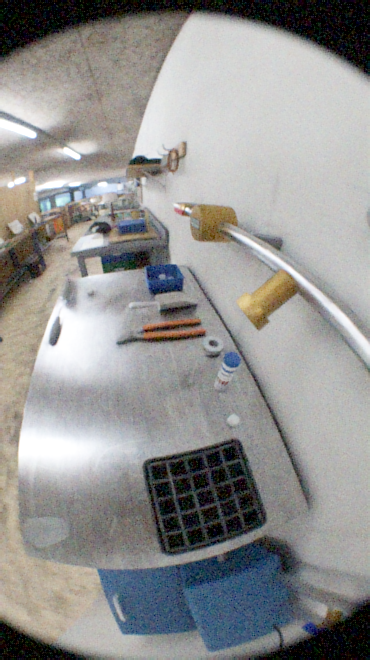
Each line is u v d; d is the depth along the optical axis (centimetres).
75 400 36.2
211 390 38.9
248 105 15.1
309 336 24.6
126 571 22.4
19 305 214.8
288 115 10.4
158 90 50.9
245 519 20.0
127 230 111.6
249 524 17.6
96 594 28.6
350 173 8.9
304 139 11.6
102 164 451.9
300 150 13.6
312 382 24.5
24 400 119.9
